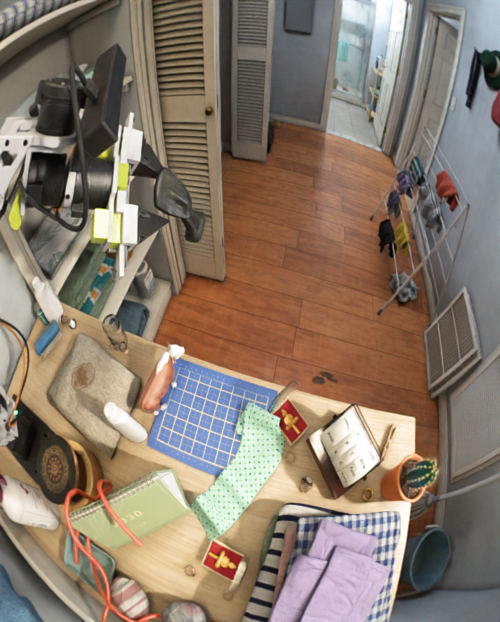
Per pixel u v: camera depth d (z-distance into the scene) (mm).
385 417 520
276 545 364
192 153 1227
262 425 491
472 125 1112
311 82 2780
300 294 1827
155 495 334
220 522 400
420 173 1503
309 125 3204
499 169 870
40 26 296
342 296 1832
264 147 2532
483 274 1107
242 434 497
